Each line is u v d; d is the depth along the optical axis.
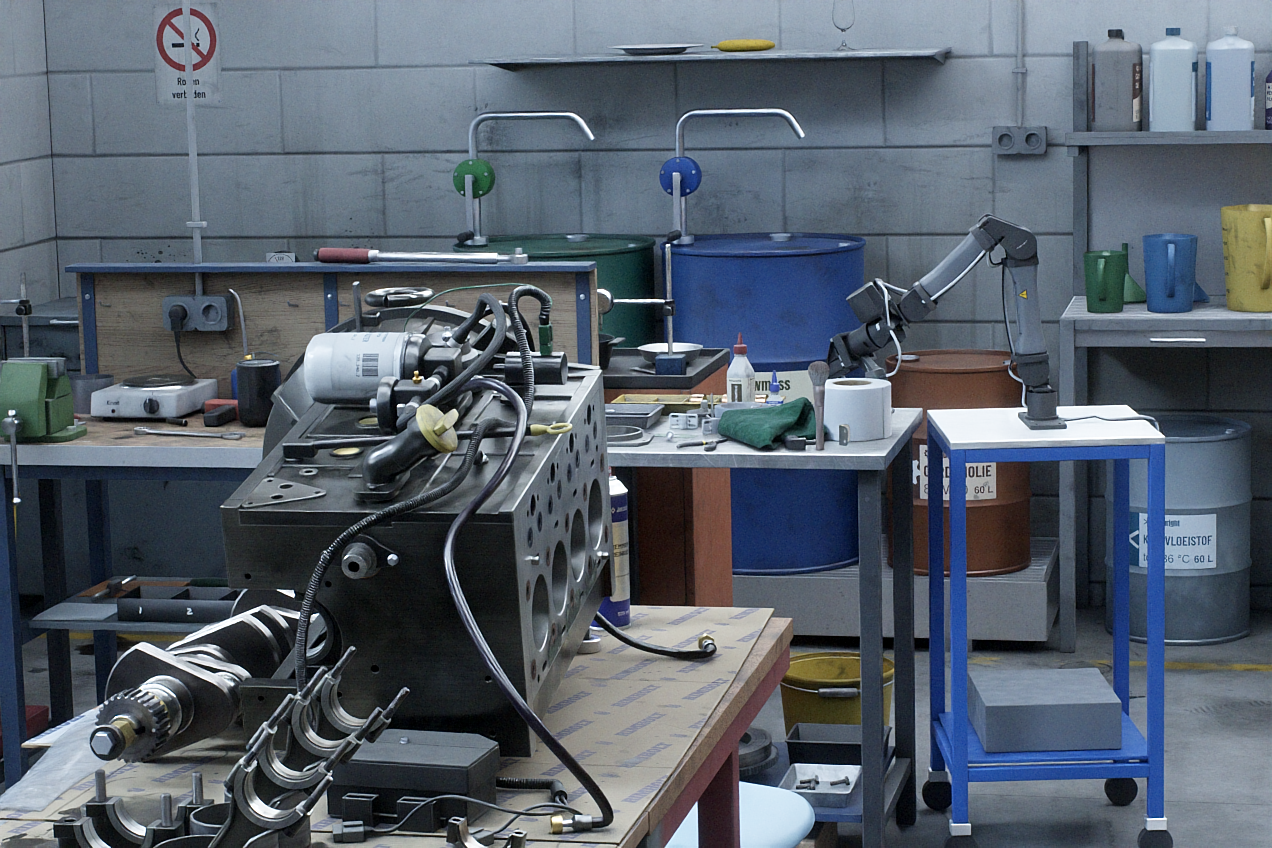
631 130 8.394
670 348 6.371
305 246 8.660
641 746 3.577
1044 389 5.987
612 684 3.893
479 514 3.315
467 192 8.138
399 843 3.200
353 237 8.627
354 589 3.375
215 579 6.433
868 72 8.222
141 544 8.276
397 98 8.529
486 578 3.340
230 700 3.513
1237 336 7.580
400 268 6.274
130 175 8.744
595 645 4.076
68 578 8.341
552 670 3.557
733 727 3.848
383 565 3.352
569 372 3.790
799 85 8.270
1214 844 6.056
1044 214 8.178
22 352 8.263
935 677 6.294
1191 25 8.012
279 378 6.130
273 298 6.408
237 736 3.671
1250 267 7.645
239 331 6.436
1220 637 7.826
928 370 7.746
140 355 6.496
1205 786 6.482
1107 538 7.961
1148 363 8.179
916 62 8.188
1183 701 7.228
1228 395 8.146
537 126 8.451
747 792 4.934
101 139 8.746
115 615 6.185
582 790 3.391
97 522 6.548
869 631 5.678
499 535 3.319
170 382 6.281
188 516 8.232
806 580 7.844
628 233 8.443
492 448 3.529
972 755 5.966
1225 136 7.702
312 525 3.358
